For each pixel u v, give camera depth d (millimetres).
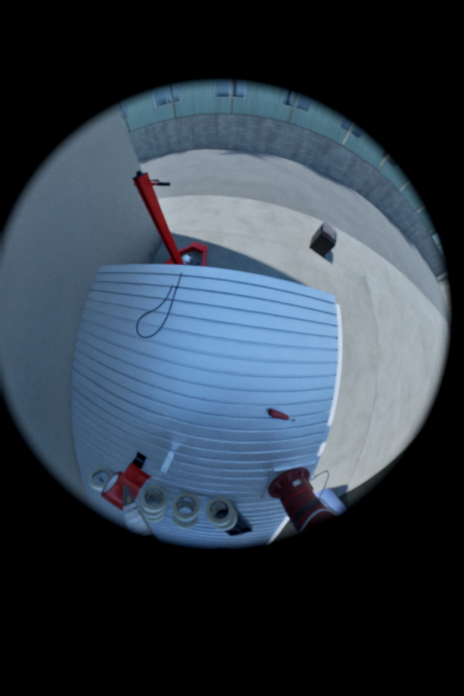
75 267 458
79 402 315
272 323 416
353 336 1105
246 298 438
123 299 441
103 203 484
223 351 394
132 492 101
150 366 378
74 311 500
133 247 964
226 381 369
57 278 356
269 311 426
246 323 416
